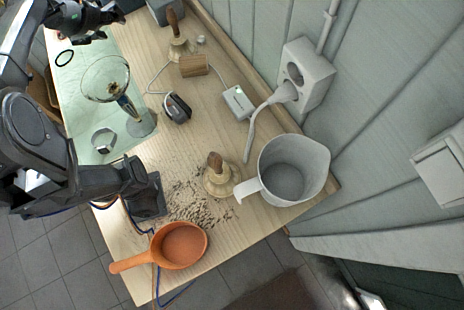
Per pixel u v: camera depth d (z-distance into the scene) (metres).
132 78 0.654
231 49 0.613
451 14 0.148
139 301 0.484
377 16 0.217
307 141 0.440
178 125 0.605
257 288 1.287
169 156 0.582
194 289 1.297
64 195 0.210
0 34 0.194
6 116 0.140
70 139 0.228
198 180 0.562
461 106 0.181
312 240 0.893
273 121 0.598
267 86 0.571
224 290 1.290
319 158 0.444
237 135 0.591
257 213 0.535
